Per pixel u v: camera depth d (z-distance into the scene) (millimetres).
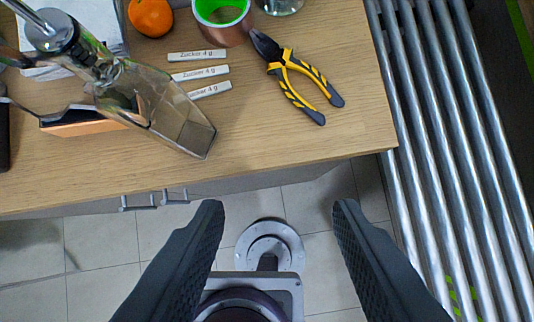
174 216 1279
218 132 389
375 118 384
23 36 388
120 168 386
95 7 392
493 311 440
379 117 384
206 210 127
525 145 493
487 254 464
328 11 412
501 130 484
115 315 70
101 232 1279
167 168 383
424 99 509
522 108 486
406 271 84
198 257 101
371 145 379
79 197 381
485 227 463
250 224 1261
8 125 398
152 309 71
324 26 408
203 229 111
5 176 390
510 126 516
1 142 383
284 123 388
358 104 388
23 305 1240
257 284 287
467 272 715
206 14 409
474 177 473
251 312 251
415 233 960
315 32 407
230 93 397
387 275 82
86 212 851
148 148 389
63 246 1275
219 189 821
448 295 446
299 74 398
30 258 1271
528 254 463
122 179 383
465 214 464
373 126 383
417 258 456
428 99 501
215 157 383
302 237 1245
